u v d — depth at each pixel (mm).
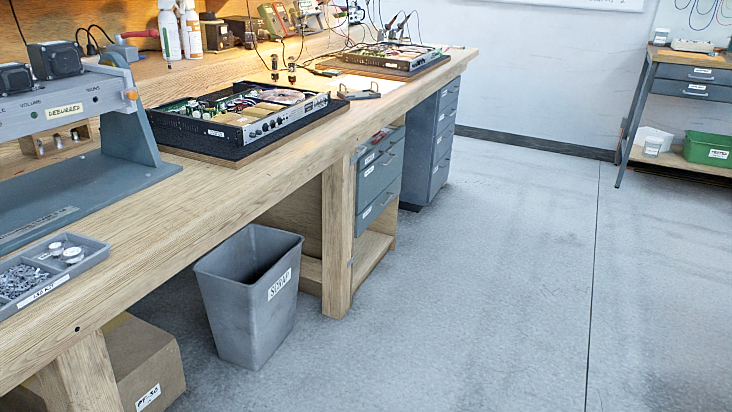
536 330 2020
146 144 1091
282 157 1230
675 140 3547
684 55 2938
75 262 767
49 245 782
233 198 1022
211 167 1156
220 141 1238
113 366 1448
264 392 1680
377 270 2361
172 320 1987
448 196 3132
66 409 885
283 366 1790
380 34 2764
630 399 1717
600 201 3156
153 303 2077
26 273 742
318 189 1913
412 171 2800
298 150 1278
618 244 2675
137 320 1630
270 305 1696
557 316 2106
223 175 1117
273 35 2302
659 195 3276
